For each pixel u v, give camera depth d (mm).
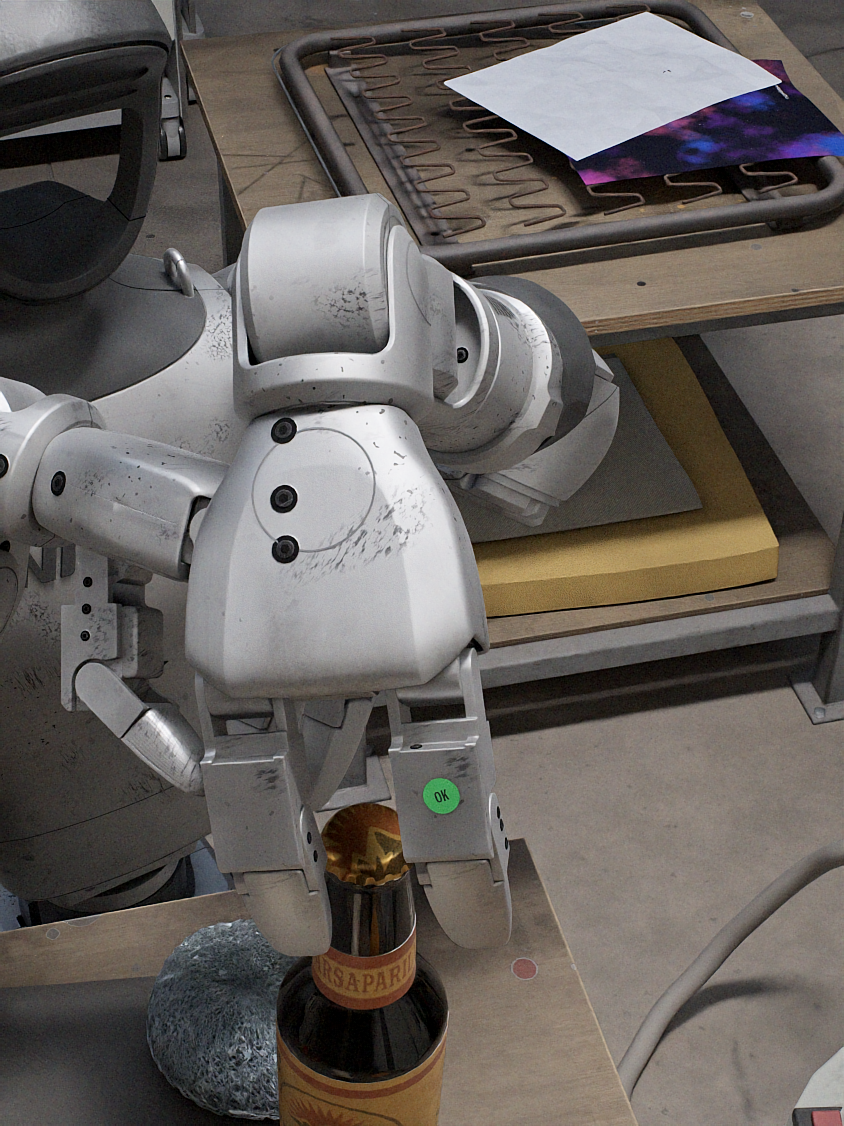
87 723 929
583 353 732
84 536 661
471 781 576
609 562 2215
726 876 2134
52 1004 883
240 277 600
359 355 585
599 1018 1991
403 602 570
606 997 2011
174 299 896
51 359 851
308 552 579
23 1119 839
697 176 2068
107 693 678
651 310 1874
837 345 2912
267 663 576
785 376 2850
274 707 591
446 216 1915
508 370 692
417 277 606
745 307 1896
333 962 674
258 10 3749
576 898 2109
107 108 784
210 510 594
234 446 895
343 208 600
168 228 3143
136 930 918
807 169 2082
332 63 2232
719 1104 1915
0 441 681
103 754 949
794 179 1979
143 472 646
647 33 2219
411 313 599
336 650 572
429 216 1992
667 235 1929
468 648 581
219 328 896
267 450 590
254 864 596
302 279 592
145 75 777
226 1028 843
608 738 2291
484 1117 844
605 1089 855
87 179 3258
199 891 1112
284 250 595
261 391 590
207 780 593
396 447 584
